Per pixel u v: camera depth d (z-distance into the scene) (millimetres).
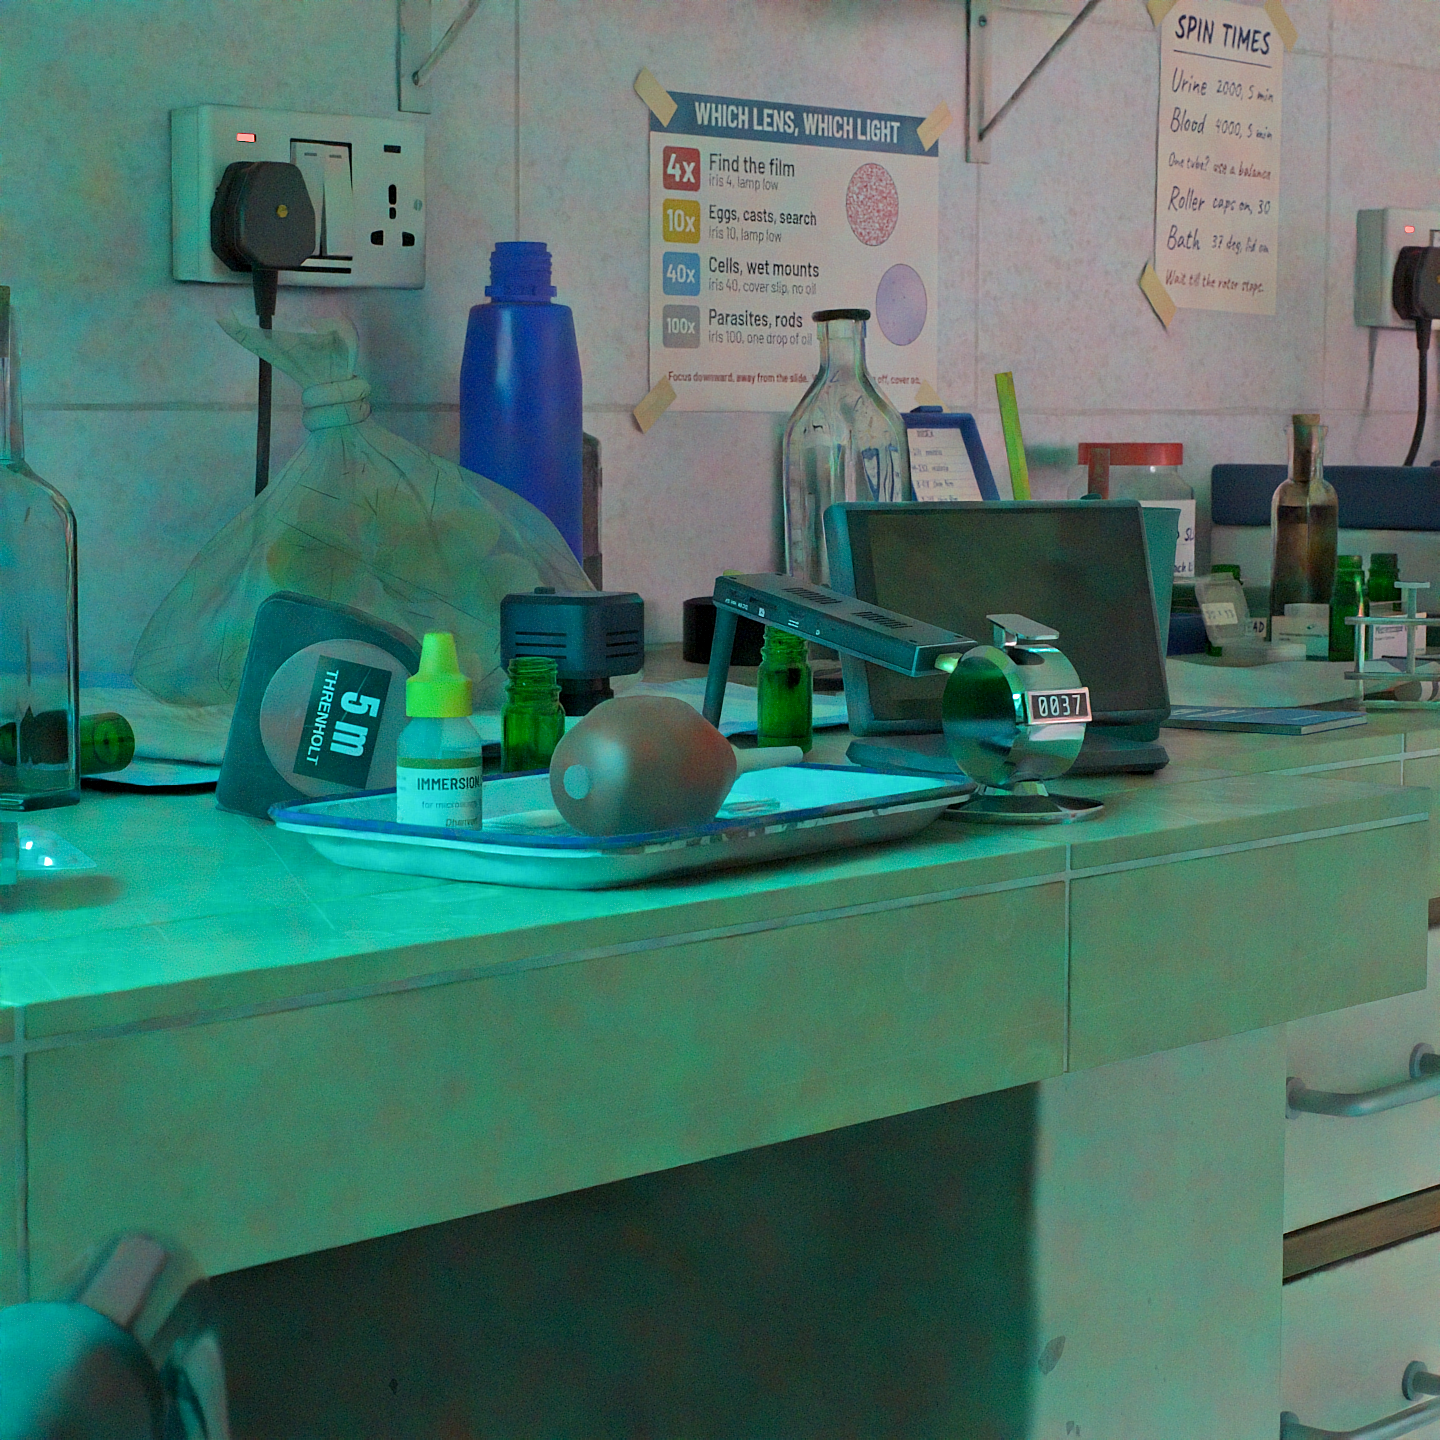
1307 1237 1523
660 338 1948
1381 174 2510
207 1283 693
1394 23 2511
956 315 2150
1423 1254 1598
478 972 895
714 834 984
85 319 1651
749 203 1998
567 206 1889
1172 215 2314
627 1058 937
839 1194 1224
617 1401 1305
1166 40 2297
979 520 1299
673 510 1968
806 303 2040
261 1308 1443
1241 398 2391
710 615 1834
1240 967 1160
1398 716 1538
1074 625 1307
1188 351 2340
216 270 1671
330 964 855
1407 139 2534
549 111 1875
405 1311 1383
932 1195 1196
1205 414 2361
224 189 1663
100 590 1668
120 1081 808
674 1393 1285
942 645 1175
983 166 2161
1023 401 2206
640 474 1945
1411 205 2544
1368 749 1441
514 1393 1343
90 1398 553
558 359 1750
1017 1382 1176
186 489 1703
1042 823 1130
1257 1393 1276
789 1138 990
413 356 1811
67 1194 798
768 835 1017
